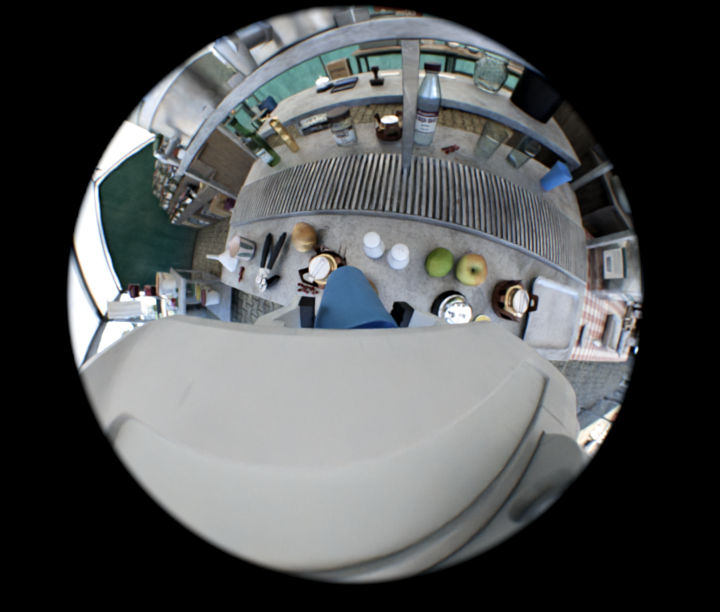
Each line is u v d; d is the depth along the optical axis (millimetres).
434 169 251
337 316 81
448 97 134
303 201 328
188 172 187
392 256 240
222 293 1446
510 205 182
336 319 78
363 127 292
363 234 313
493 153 187
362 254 316
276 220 385
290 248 370
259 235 409
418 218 261
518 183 177
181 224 1667
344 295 97
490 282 237
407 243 288
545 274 178
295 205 331
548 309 174
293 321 68
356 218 316
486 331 55
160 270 1475
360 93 206
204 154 514
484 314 244
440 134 230
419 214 273
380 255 276
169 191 771
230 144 683
